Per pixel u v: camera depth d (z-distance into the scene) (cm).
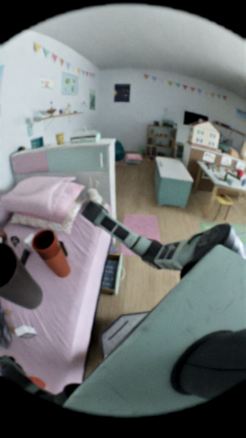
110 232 56.7
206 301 9.9
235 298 9.3
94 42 81.1
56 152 86.9
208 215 185.4
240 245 20.4
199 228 165.2
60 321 41.3
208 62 101.8
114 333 59.1
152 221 173.9
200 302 9.9
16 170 99.0
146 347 7.0
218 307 9.1
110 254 124.7
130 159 304.2
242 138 292.2
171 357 5.9
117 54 137.8
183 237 154.2
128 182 250.2
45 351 26.5
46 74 85.3
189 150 196.1
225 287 10.6
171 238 153.3
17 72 44.2
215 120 284.8
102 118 329.9
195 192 227.6
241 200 224.9
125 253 137.1
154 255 50.6
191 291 11.0
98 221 54.5
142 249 53.0
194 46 65.1
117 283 101.4
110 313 89.7
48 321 39.8
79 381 23.4
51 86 107.6
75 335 38.2
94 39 71.3
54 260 48.4
